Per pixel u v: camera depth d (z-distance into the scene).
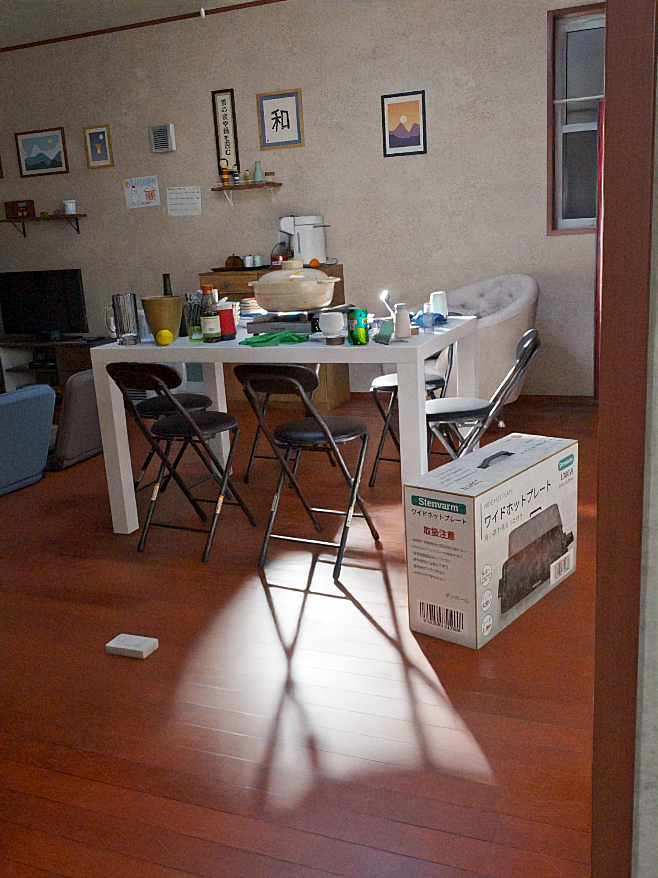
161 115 5.375
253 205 5.282
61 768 1.739
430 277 4.959
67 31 5.374
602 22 4.418
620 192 0.422
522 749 1.706
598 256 4.503
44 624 2.411
